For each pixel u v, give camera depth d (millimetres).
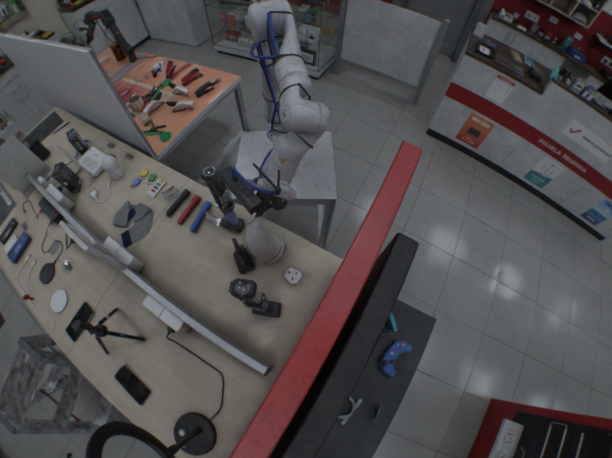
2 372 1376
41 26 2002
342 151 2300
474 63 1615
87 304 839
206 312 868
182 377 775
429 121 2526
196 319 788
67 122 1254
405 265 428
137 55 1752
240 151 1245
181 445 545
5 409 738
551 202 2145
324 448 795
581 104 1327
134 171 1097
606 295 1800
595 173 1613
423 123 2506
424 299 1800
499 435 1072
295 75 501
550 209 2164
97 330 672
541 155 1854
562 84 1330
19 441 1185
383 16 1987
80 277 888
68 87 1095
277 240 861
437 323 1731
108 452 1270
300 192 1160
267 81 694
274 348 831
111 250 842
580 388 1476
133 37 2937
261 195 675
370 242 275
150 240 965
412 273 1876
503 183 2253
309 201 1175
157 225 992
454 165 2300
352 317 457
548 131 1655
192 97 1551
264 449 193
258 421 204
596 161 1539
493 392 1519
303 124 497
